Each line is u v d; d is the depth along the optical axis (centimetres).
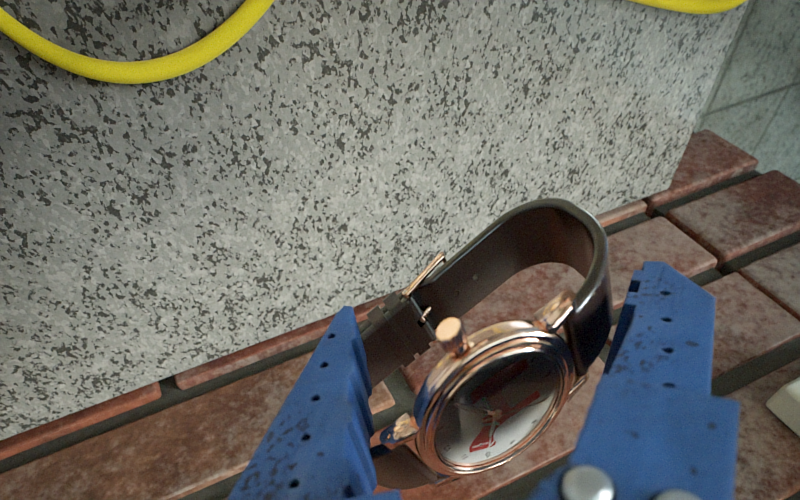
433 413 8.1
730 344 24.9
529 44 19.8
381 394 24.1
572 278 27.9
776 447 21.4
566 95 22.5
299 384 8.0
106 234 18.0
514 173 24.7
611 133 25.6
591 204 29.3
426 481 10.3
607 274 8.4
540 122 23.0
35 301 18.7
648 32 21.9
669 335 7.5
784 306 26.2
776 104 147.2
